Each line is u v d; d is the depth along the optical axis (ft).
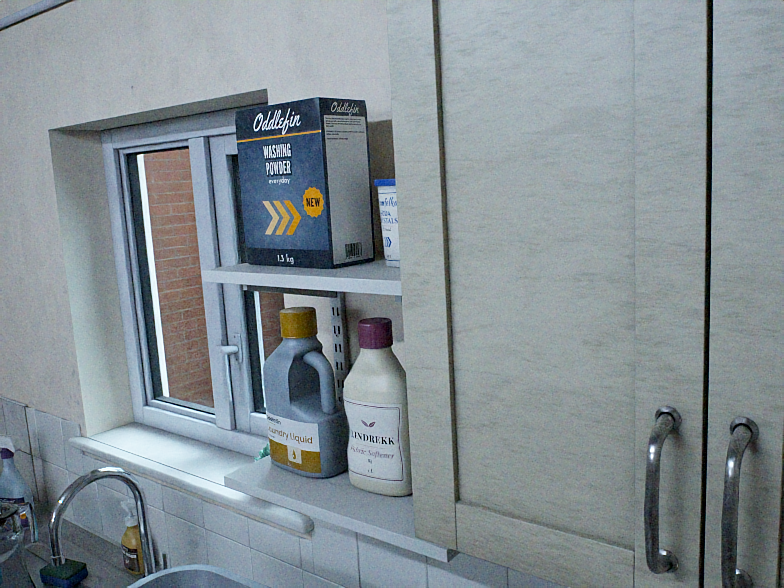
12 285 6.524
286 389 3.554
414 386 2.418
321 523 4.330
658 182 1.811
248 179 3.499
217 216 5.324
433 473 2.428
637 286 1.889
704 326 1.799
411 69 2.221
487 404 2.277
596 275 1.982
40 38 5.529
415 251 2.325
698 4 1.685
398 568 3.988
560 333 2.079
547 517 2.206
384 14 3.481
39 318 6.288
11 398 6.944
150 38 4.660
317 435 3.503
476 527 2.352
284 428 3.614
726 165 1.705
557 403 2.121
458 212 2.229
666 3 1.729
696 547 1.900
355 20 3.597
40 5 5.313
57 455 6.443
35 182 5.939
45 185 5.840
